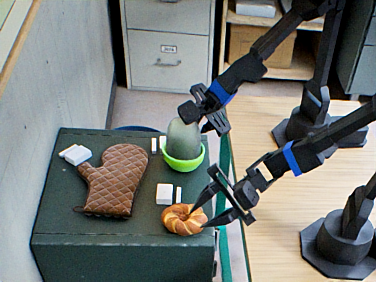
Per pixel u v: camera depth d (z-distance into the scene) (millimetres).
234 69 1154
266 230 1197
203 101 1220
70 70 1552
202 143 1443
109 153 1311
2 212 951
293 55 3048
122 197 1210
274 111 1548
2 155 953
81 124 1724
